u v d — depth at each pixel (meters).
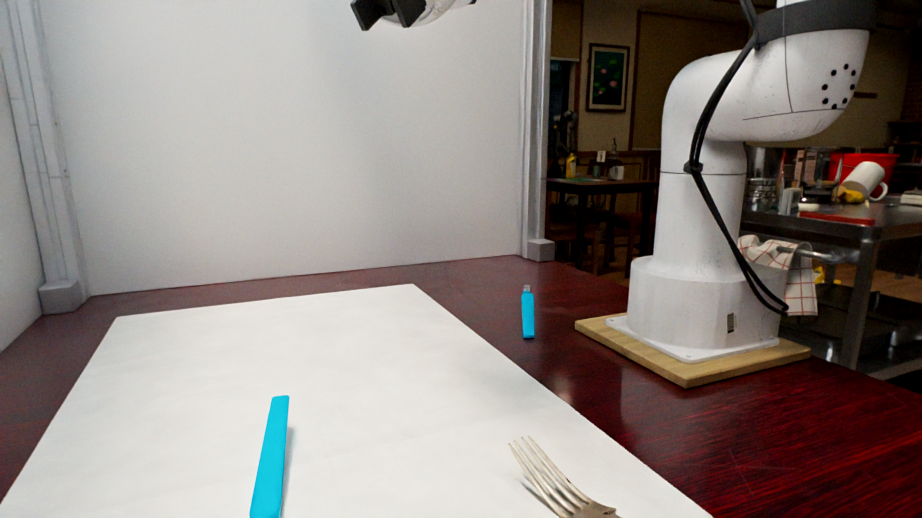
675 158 0.510
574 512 0.308
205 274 0.814
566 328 0.623
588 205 5.541
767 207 1.373
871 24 0.379
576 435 0.395
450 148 0.927
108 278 0.763
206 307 0.703
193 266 0.805
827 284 1.981
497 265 0.939
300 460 0.363
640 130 5.591
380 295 0.756
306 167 0.838
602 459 0.365
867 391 0.463
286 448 0.379
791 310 1.223
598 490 0.332
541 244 0.953
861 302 1.123
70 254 0.704
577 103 5.204
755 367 0.500
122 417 0.422
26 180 0.668
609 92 5.325
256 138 0.800
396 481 0.342
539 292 0.771
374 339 0.588
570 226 3.641
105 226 0.747
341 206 0.874
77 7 0.680
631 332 0.562
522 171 0.977
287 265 0.861
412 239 0.937
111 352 0.553
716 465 0.359
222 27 0.750
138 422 0.414
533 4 0.886
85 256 0.746
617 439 0.391
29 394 0.462
